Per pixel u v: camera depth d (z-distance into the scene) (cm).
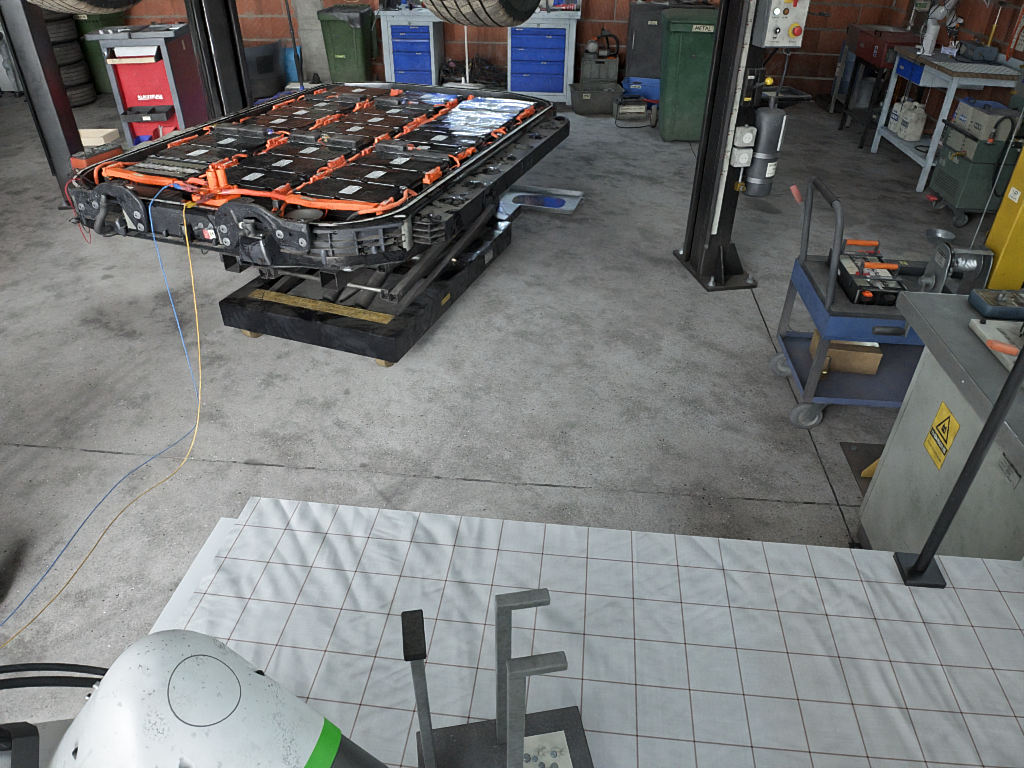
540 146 301.2
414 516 113.6
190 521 230.0
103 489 242.1
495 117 328.7
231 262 291.6
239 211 214.3
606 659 92.0
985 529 154.0
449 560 105.9
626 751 81.7
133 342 325.1
